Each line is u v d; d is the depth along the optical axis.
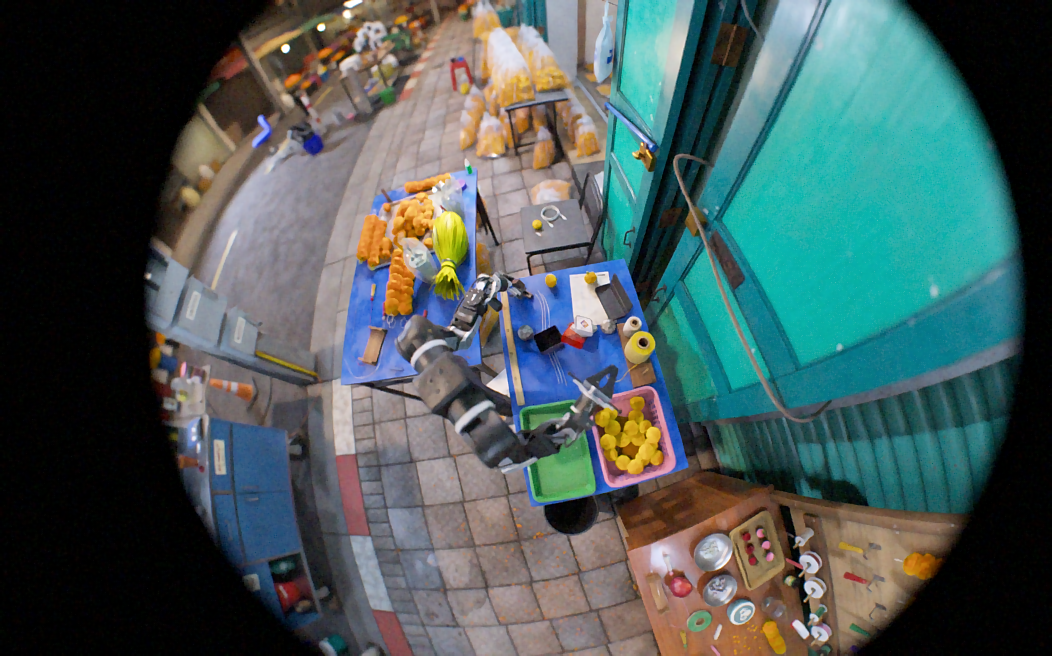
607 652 0.961
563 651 0.965
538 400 0.982
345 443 1.467
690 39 0.460
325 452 1.414
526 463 0.676
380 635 0.843
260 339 1.165
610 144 1.212
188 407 0.622
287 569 0.735
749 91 0.394
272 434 1.095
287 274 2.060
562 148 2.695
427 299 1.143
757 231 0.531
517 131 2.907
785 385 0.528
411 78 4.083
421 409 1.627
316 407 1.548
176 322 0.498
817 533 0.539
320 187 2.642
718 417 0.865
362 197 2.487
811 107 0.300
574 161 2.453
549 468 0.878
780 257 0.487
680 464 0.887
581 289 1.176
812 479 0.753
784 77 0.310
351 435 1.498
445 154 2.745
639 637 1.013
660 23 0.529
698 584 0.675
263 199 2.687
